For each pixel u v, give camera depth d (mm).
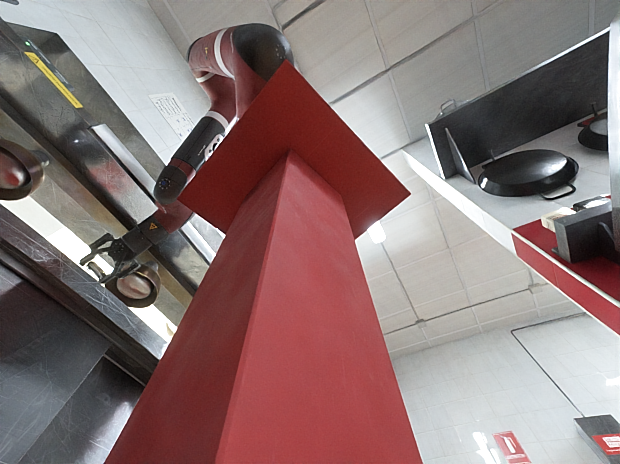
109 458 125
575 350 2923
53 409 440
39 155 858
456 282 3070
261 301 114
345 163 363
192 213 904
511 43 2056
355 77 2146
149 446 101
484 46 2061
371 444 106
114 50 1357
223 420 75
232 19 1991
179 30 2027
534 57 2097
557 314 3235
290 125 342
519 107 1475
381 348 163
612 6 1986
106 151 910
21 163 779
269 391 88
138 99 1349
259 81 554
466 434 2779
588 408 2590
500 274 3009
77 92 1171
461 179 1582
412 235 2797
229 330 113
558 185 1183
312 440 88
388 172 369
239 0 1944
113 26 1445
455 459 2686
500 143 1558
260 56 536
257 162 364
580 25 2022
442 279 3054
